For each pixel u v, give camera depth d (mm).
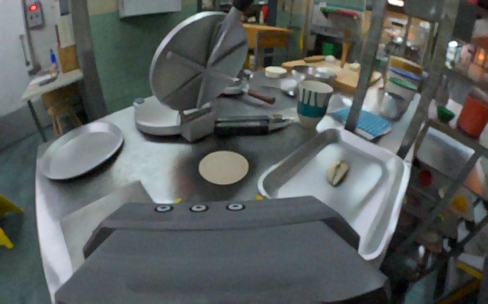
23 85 1585
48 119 2031
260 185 294
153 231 64
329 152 409
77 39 1018
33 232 915
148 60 1524
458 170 602
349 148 425
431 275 847
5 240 727
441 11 468
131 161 357
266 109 559
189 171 346
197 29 249
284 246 56
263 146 416
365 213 282
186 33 244
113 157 362
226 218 72
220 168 354
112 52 1268
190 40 256
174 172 342
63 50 1218
